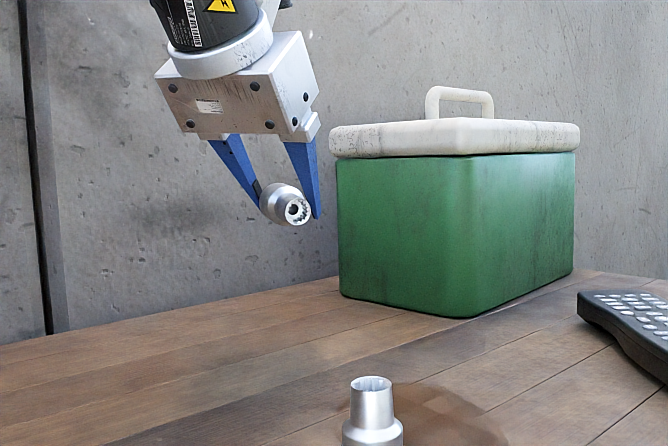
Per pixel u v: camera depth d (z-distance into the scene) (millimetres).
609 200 1289
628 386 367
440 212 525
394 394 368
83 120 548
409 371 409
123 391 387
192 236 632
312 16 715
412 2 829
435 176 525
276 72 328
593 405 342
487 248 539
